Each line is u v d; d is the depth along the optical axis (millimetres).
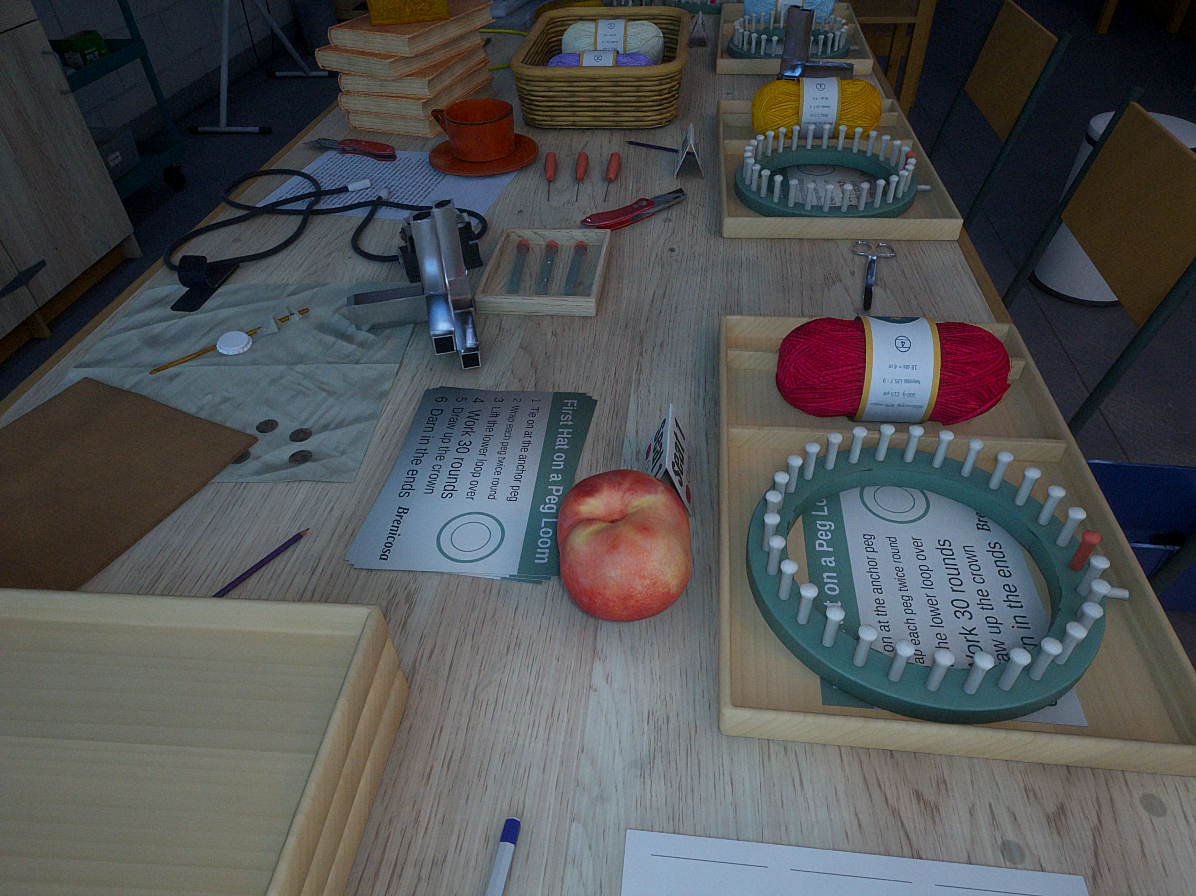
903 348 568
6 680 413
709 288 794
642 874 378
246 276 848
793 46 1224
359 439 632
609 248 852
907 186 898
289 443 632
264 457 620
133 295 825
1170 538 1484
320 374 702
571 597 506
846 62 1287
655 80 1085
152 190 2957
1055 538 502
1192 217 889
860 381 579
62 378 714
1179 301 889
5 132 2002
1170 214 927
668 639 479
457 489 583
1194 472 1411
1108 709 430
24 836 351
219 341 733
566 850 388
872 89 1019
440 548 540
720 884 373
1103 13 4032
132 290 833
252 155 3195
